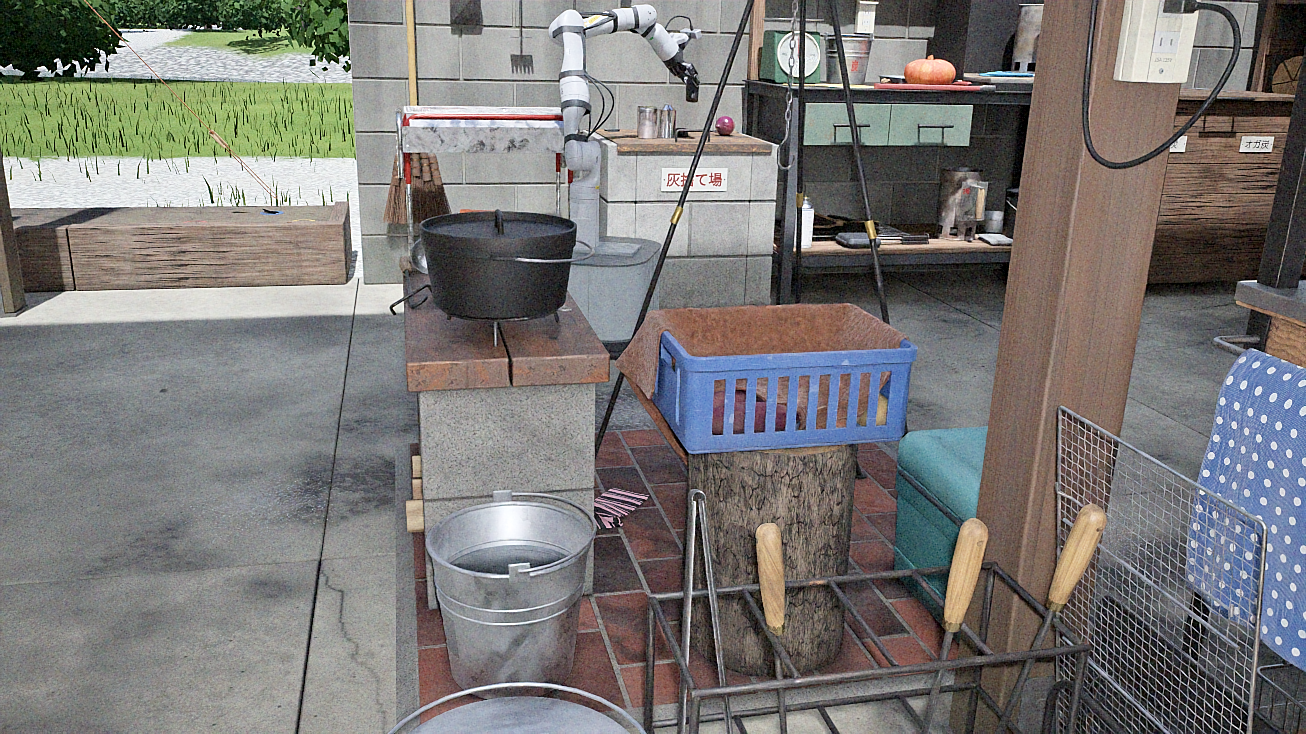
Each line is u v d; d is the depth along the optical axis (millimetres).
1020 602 1376
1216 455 1175
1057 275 1252
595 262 3234
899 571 1263
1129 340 1290
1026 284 1315
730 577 1641
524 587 1515
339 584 1938
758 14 4114
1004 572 1269
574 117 3315
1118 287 1264
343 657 1716
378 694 1625
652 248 3465
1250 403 1121
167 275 3980
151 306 3751
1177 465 2599
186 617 1818
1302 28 4744
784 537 1599
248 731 1532
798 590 1630
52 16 17778
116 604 1851
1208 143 4143
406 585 1929
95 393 2876
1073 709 1140
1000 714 1286
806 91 3723
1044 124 1263
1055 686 1255
